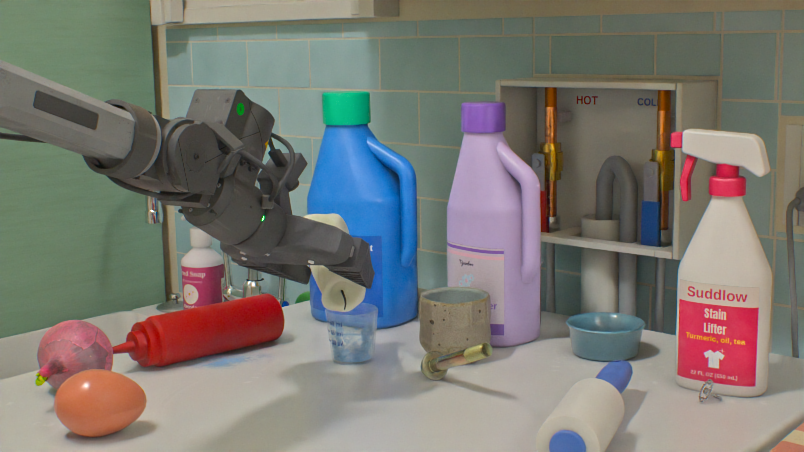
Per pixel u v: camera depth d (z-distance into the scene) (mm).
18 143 1762
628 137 1332
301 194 1761
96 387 927
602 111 1352
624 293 1307
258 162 902
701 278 1022
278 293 1721
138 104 1927
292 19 1691
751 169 995
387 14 1547
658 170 1247
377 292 1278
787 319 1231
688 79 1276
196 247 1833
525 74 1432
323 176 1299
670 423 958
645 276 1350
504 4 1440
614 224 1311
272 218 965
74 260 1861
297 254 979
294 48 1726
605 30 1341
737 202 1010
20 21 1743
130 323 1901
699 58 1262
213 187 884
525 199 1176
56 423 984
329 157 1297
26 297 1799
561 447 837
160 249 1994
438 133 1547
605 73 1349
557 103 1396
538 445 848
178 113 1956
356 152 1284
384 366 1141
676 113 1195
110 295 1922
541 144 1375
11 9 1729
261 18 1739
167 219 2025
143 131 816
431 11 1527
